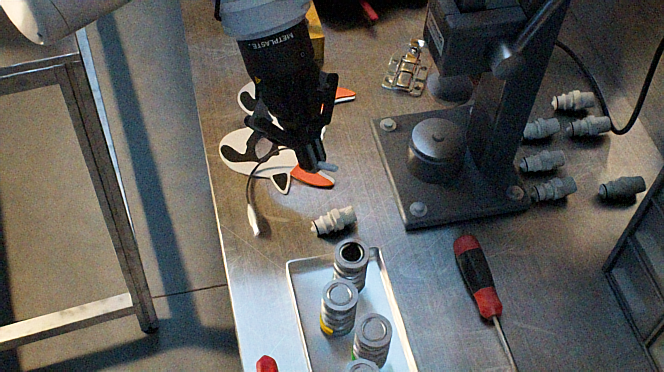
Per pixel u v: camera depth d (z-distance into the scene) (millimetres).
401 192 956
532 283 904
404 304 881
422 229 944
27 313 1789
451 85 863
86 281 1845
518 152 1023
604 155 1025
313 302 875
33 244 1901
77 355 1732
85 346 1746
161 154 2085
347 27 1156
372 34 1149
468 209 944
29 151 2074
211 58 1106
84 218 1952
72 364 1719
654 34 1002
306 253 917
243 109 1047
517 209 960
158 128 2139
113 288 1837
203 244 1919
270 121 829
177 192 2011
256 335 851
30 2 743
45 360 1722
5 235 1913
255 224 928
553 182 963
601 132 1034
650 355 849
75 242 1909
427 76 1098
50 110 2163
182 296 1831
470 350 850
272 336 851
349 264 833
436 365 838
